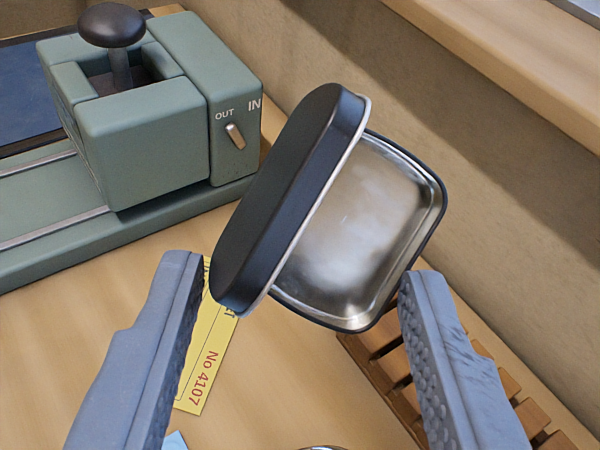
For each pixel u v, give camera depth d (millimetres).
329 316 168
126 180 449
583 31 349
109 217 494
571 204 373
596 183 351
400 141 507
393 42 463
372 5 467
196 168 490
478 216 456
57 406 404
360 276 167
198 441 398
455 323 127
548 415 441
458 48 344
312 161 106
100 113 411
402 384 420
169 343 112
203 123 454
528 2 370
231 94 451
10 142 563
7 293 463
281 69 648
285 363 447
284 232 108
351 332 153
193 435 400
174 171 476
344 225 165
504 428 100
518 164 399
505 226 434
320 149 106
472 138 428
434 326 125
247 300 111
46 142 590
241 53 725
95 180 472
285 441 404
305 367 446
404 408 406
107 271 489
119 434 91
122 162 432
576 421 440
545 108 307
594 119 286
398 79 475
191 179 497
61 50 461
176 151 459
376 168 164
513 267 444
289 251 108
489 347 478
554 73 310
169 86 443
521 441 98
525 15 356
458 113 430
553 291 418
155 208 507
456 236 491
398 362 415
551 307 426
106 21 403
